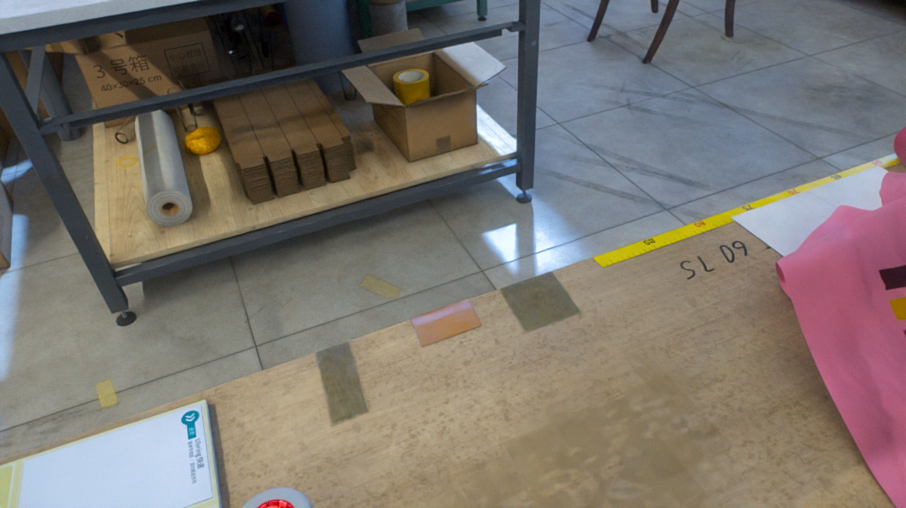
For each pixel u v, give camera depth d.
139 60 2.029
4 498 0.356
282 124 1.829
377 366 0.425
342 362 0.430
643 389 0.401
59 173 1.346
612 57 2.749
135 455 0.373
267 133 1.791
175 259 1.585
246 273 1.753
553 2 3.315
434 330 0.448
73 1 1.196
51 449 0.380
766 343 0.426
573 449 0.371
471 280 1.689
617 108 2.391
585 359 0.422
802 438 0.369
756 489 0.347
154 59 2.045
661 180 2.010
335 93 2.228
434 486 0.356
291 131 1.794
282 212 1.688
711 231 0.519
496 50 2.864
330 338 1.551
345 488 0.358
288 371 0.426
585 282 0.479
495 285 1.670
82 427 1.382
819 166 2.030
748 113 2.316
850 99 2.363
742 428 0.376
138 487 0.357
